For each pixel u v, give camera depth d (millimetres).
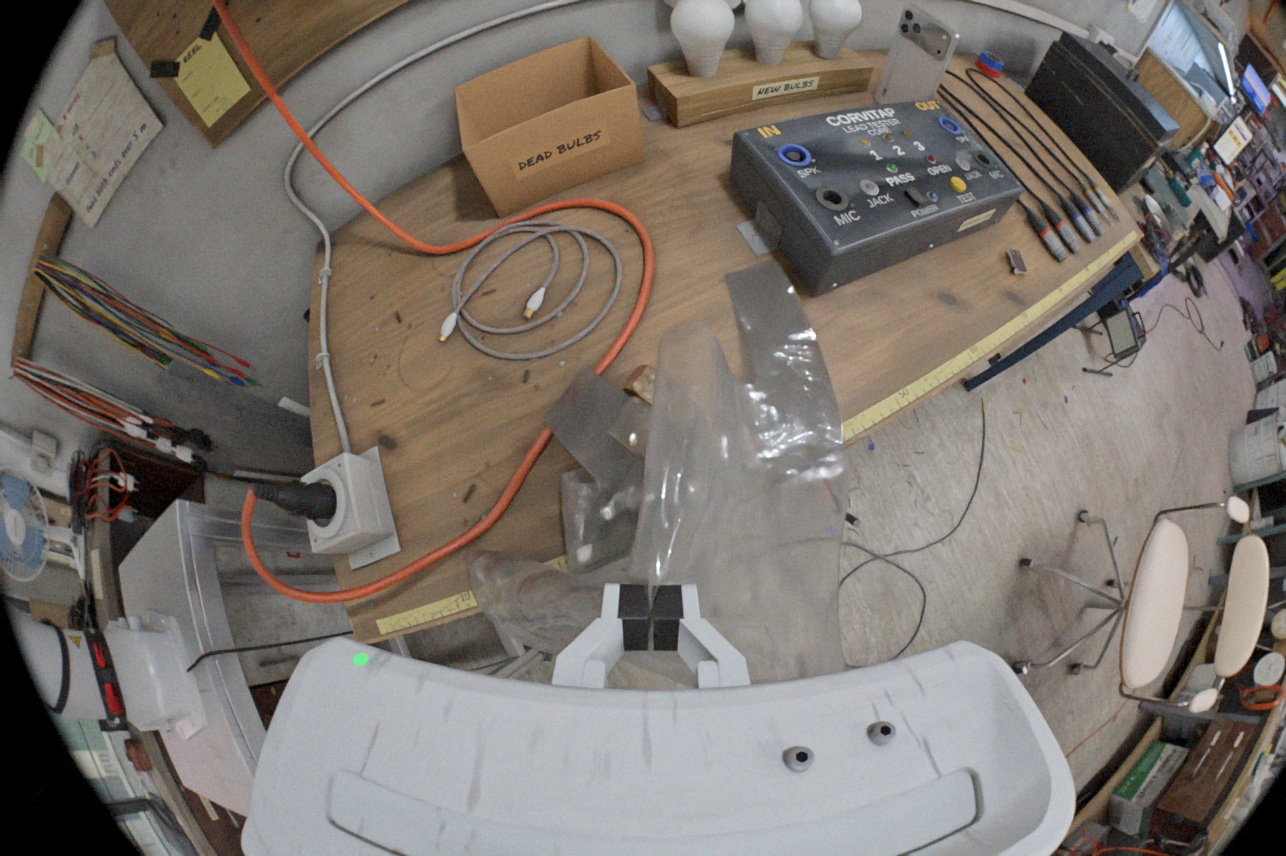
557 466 312
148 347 257
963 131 345
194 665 145
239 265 345
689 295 355
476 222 396
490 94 375
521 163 345
